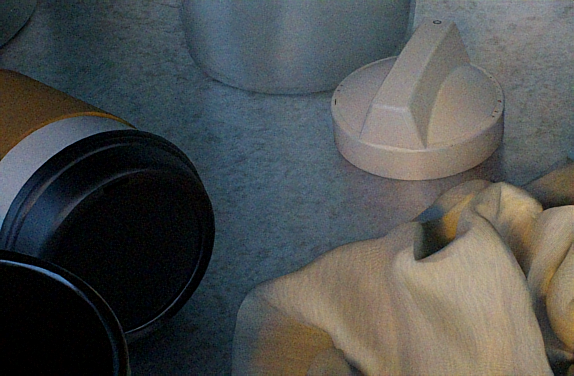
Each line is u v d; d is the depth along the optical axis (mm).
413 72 531
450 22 556
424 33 549
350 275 465
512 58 587
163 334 486
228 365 473
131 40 617
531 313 435
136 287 468
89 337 365
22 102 483
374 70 558
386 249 452
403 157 529
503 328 438
